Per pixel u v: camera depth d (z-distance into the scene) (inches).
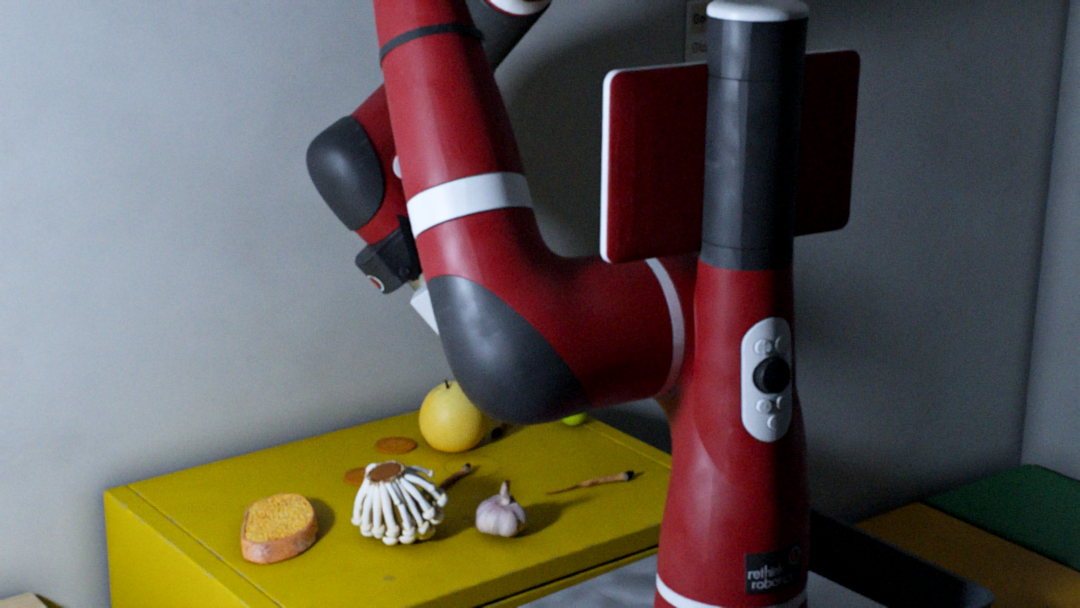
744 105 53.59
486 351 54.85
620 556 72.77
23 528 75.39
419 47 56.31
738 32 52.97
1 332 72.46
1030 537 107.13
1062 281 115.05
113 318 75.38
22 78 70.27
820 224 58.71
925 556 104.34
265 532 70.72
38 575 76.41
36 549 76.02
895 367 109.65
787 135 54.18
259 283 79.40
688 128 54.79
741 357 56.02
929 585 96.70
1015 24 108.07
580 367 55.33
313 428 83.32
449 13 56.53
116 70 72.58
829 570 103.06
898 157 104.62
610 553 72.33
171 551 71.50
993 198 111.29
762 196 54.45
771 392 56.09
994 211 111.70
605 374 55.93
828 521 102.43
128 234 74.79
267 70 76.87
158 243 75.77
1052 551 105.28
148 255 75.62
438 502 71.40
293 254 80.11
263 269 79.34
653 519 73.96
